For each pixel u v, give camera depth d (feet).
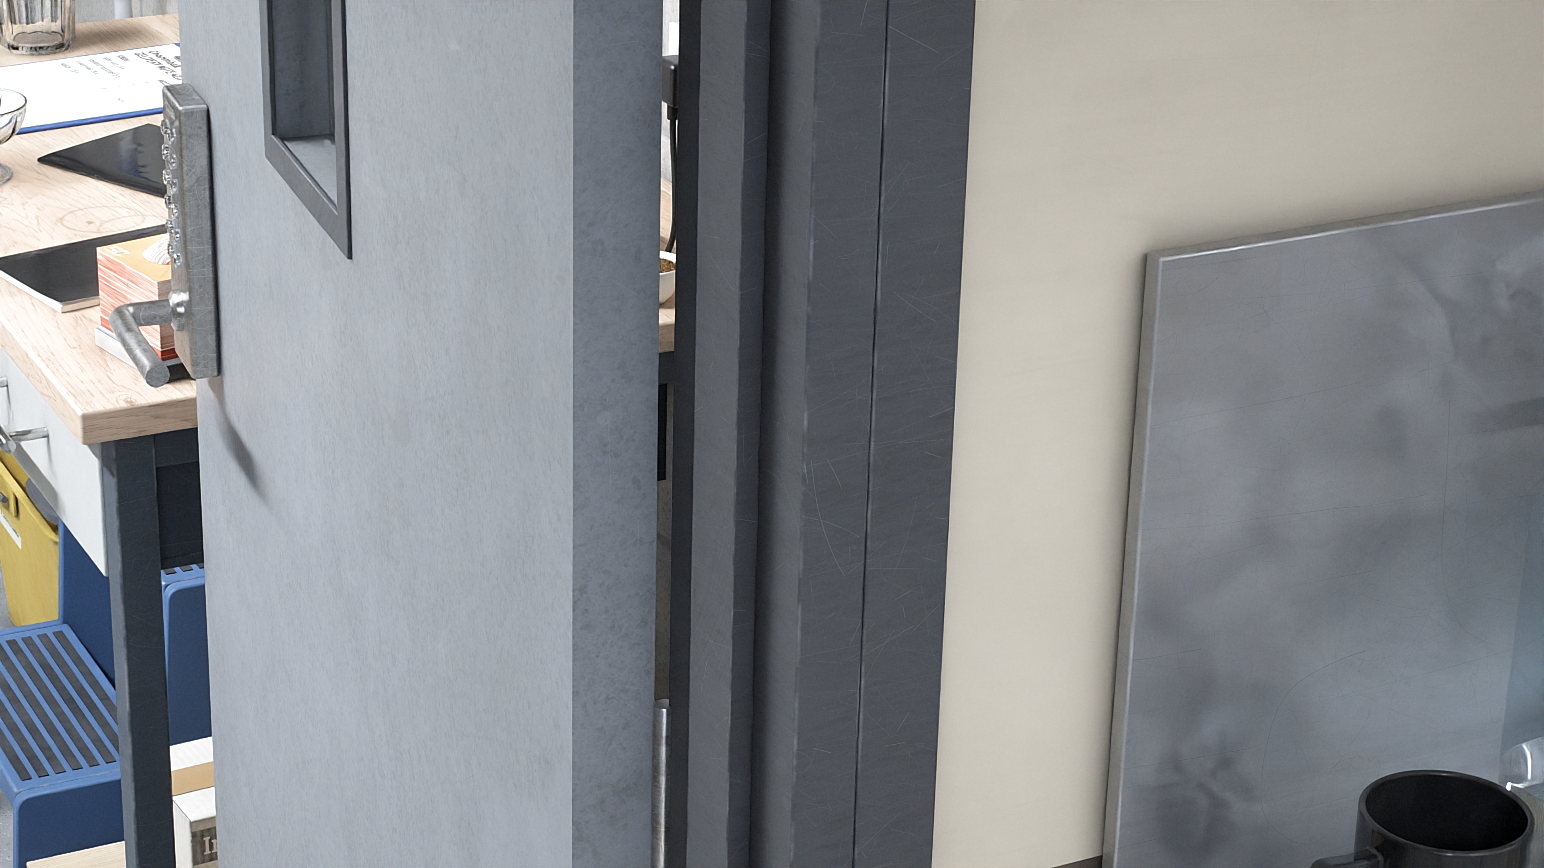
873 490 4.842
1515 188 5.286
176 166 7.607
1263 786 5.429
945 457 4.883
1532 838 5.041
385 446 6.306
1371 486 5.300
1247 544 5.217
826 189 4.611
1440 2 5.071
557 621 5.326
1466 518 5.428
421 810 6.387
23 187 9.895
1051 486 5.051
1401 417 5.276
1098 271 4.944
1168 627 5.201
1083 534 5.117
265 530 7.512
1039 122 4.793
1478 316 5.276
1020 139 4.788
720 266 4.812
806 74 4.560
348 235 6.359
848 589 4.886
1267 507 5.209
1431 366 5.267
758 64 4.646
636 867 5.470
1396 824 5.228
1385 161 5.135
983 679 5.126
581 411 5.109
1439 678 5.534
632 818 5.430
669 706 5.353
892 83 4.600
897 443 4.831
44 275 9.104
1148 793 5.310
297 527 7.173
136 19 11.731
